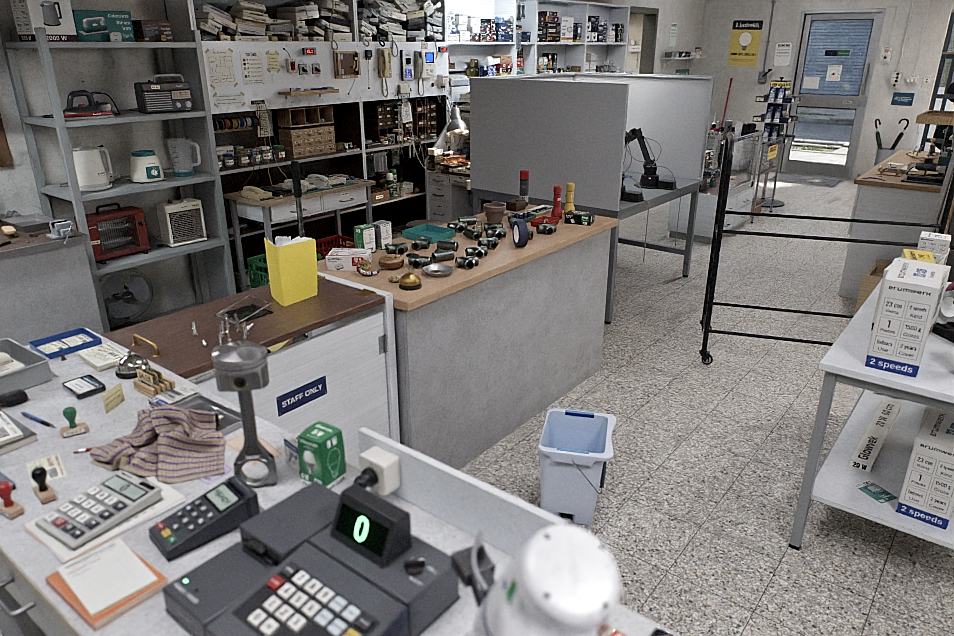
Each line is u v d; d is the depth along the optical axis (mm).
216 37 4093
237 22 4179
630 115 5437
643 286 5286
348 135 5164
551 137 4404
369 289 2510
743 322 4606
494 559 1169
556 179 4472
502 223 3344
